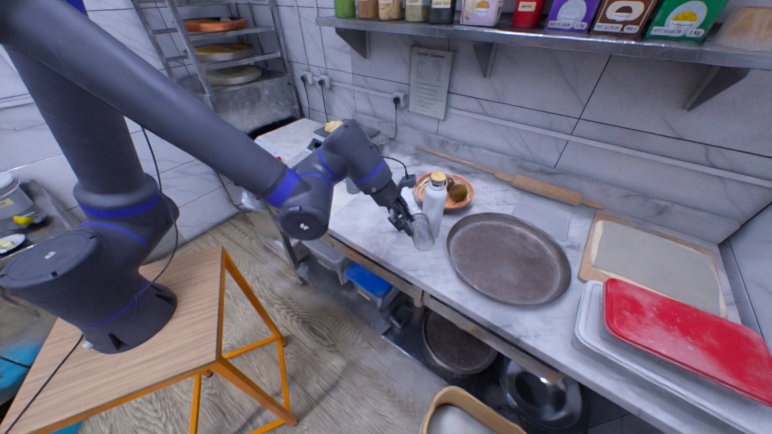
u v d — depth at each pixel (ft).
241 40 6.070
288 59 5.836
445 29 2.862
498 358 4.347
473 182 4.043
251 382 2.762
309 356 4.894
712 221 2.984
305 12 4.869
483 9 2.798
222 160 1.440
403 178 2.187
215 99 4.802
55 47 1.051
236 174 1.504
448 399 3.379
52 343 2.247
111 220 2.092
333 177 2.037
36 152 4.418
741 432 1.776
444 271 2.789
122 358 2.157
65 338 2.280
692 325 1.901
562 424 3.356
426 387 4.513
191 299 2.564
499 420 2.999
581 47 2.302
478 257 2.927
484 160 4.242
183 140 1.345
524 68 3.353
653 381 1.825
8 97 3.994
